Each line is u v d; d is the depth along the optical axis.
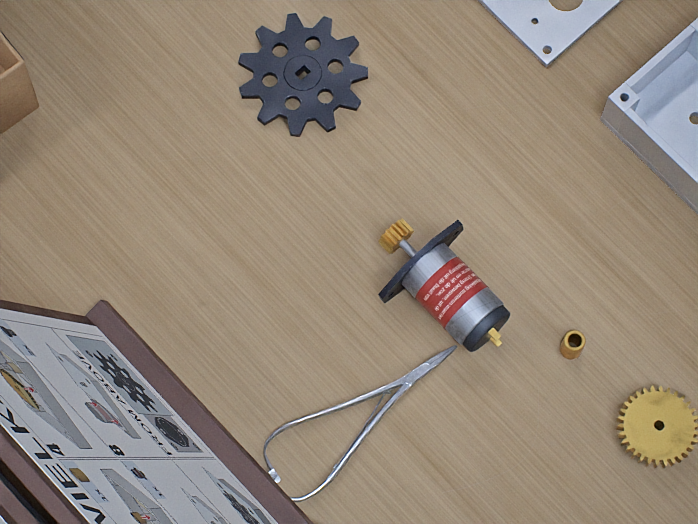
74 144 1.300
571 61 1.322
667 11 1.333
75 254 1.279
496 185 1.296
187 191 1.292
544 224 1.289
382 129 1.306
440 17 1.330
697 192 1.269
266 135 1.304
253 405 1.252
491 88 1.316
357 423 1.249
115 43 1.321
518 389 1.257
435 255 1.245
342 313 1.270
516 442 1.247
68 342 1.160
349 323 1.268
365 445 1.245
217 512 1.120
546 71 1.320
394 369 1.260
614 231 1.288
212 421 1.228
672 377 1.261
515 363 1.262
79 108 1.308
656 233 1.288
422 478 1.240
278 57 1.310
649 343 1.267
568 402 1.255
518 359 1.263
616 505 1.237
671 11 1.333
